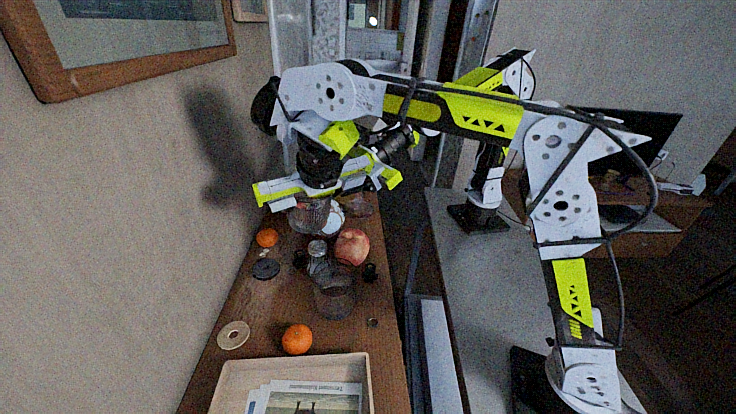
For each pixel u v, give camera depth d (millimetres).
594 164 1736
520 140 243
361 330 534
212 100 499
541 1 1423
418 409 929
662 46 1576
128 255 312
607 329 1491
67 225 241
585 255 1883
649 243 1862
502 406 434
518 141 244
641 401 1192
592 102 1732
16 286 203
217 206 528
